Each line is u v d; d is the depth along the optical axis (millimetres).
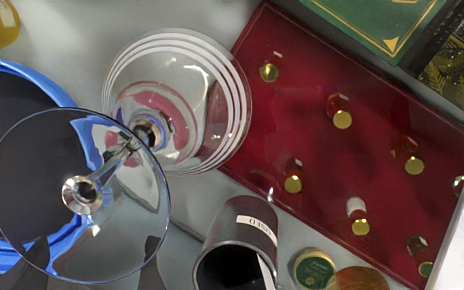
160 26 607
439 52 463
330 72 590
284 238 666
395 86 578
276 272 346
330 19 482
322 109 604
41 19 622
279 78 599
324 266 649
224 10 593
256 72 601
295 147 621
